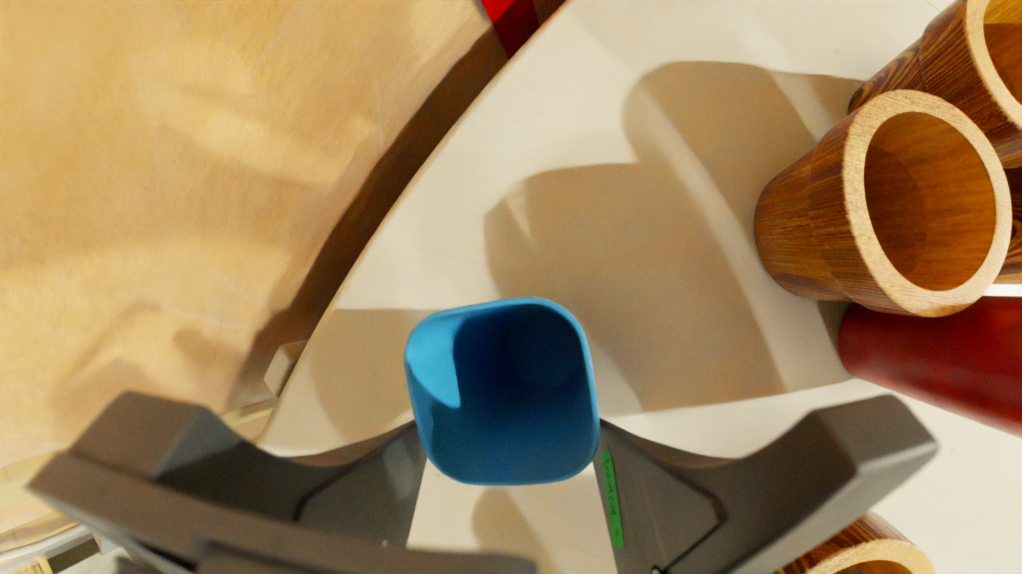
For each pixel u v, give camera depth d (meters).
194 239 0.211
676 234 0.194
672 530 0.064
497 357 0.202
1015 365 0.060
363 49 0.223
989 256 0.074
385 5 0.209
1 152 0.079
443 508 0.229
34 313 0.124
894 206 0.126
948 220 0.095
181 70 0.133
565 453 0.125
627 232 0.201
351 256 0.404
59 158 0.102
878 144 0.111
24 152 0.088
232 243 0.247
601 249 0.204
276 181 0.245
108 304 0.169
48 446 0.163
